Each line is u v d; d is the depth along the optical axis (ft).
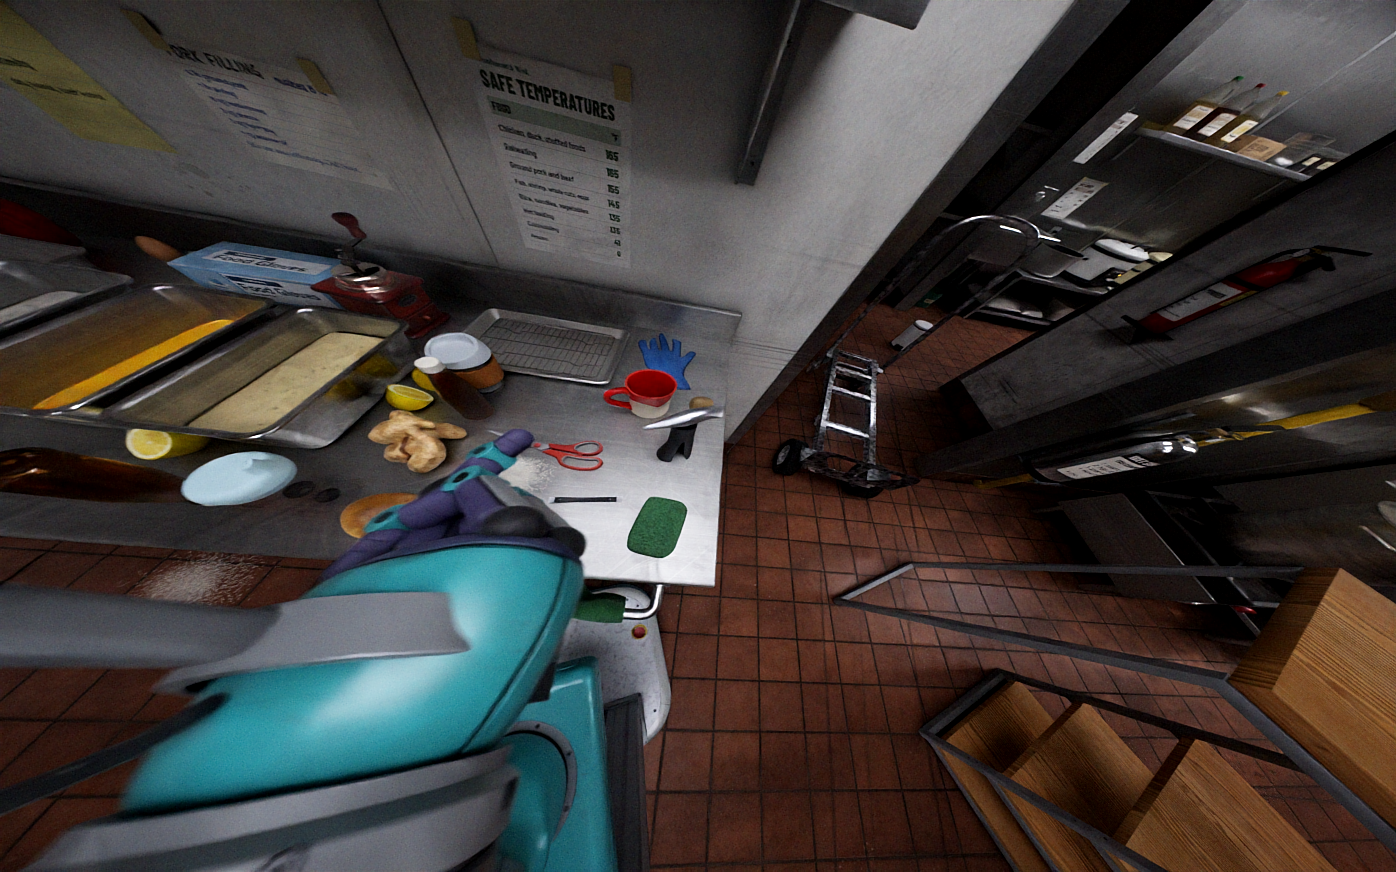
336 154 1.560
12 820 2.155
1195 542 3.875
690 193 1.610
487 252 2.015
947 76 1.173
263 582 3.165
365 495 1.349
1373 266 3.043
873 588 4.244
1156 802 2.194
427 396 1.654
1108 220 9.051
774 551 4.321
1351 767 1.160
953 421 6.906
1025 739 3.319
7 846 2.096
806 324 2.399
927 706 3.511
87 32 1.236
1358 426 3.112
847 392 5.537
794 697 3.349
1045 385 5.503
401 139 1.487
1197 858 2.049
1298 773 3.755
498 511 0.255
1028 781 2.657
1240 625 4.918
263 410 1.356
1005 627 4.231
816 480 5.216
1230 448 3.747
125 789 2.305
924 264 9.170
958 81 1.183
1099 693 3.920
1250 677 1.337
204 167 1.671
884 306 10.084
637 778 1.627
